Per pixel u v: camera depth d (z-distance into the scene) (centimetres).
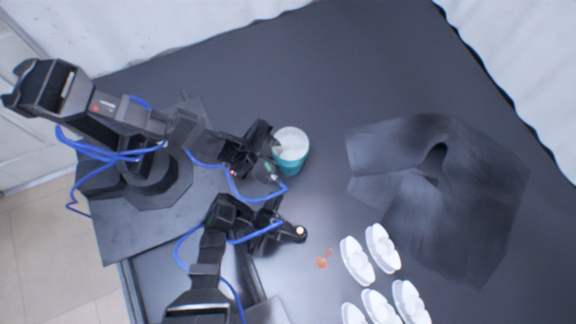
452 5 121.7
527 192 102.7
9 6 88.2
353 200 101.8
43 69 60.5
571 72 91.5
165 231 95.1
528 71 104.5
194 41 121.4
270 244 97.4
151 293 92.9
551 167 105.4
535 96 103.9
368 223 99.4
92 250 179.3
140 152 80.0
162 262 95.7
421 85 115.7
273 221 70.6
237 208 78.1
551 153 132.9
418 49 120.9
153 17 108.0
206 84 116.0
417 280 94.0
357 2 128.4
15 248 179.8
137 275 94.6
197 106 108.9
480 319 90.7
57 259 177.8
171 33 115.6
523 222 99.5
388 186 103.0
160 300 92.3
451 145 100.5
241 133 109.6
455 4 119.4
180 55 120.2
